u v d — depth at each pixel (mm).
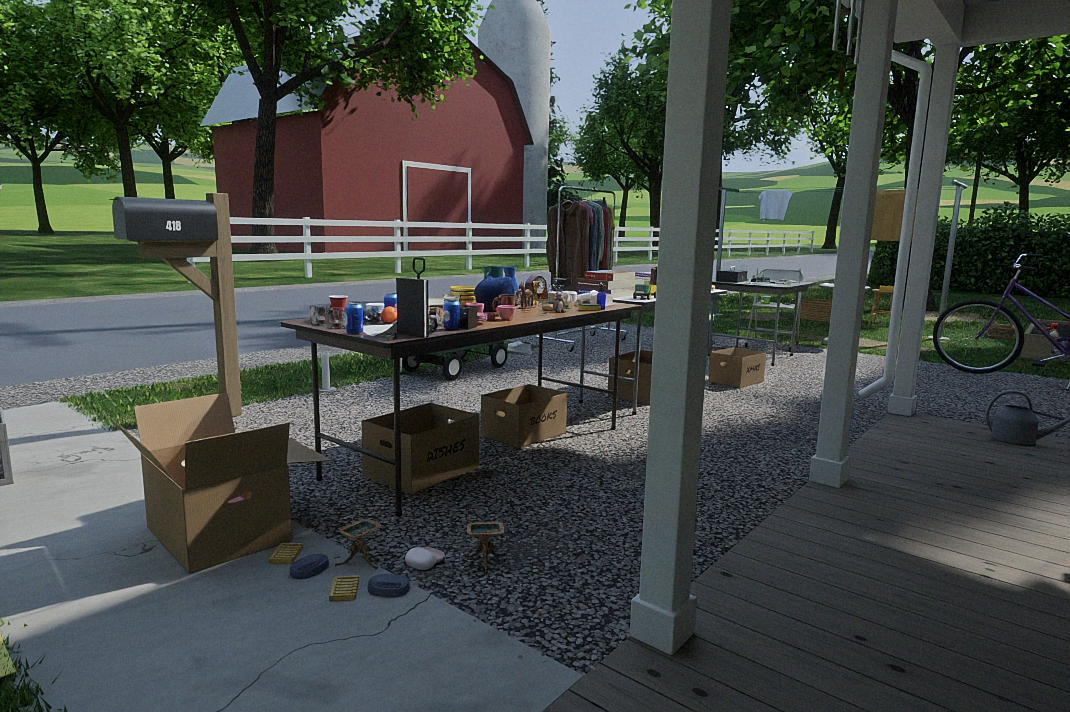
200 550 2247
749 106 8793
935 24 3611
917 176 4263
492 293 3332
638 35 8788
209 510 2248
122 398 4310
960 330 8375
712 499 2952
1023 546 2571
